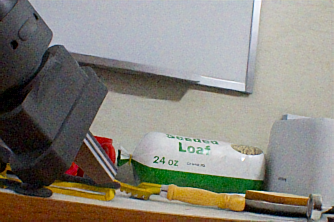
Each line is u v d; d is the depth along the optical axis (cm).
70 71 40.7
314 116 131.6
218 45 125.0
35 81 36.7
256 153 110.6
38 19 36.6
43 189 64.5
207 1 125.1
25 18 35.0
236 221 58.9
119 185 71.0
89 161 43.5
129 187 81.0
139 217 56.2
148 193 79.6
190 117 123.3
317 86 132.5
